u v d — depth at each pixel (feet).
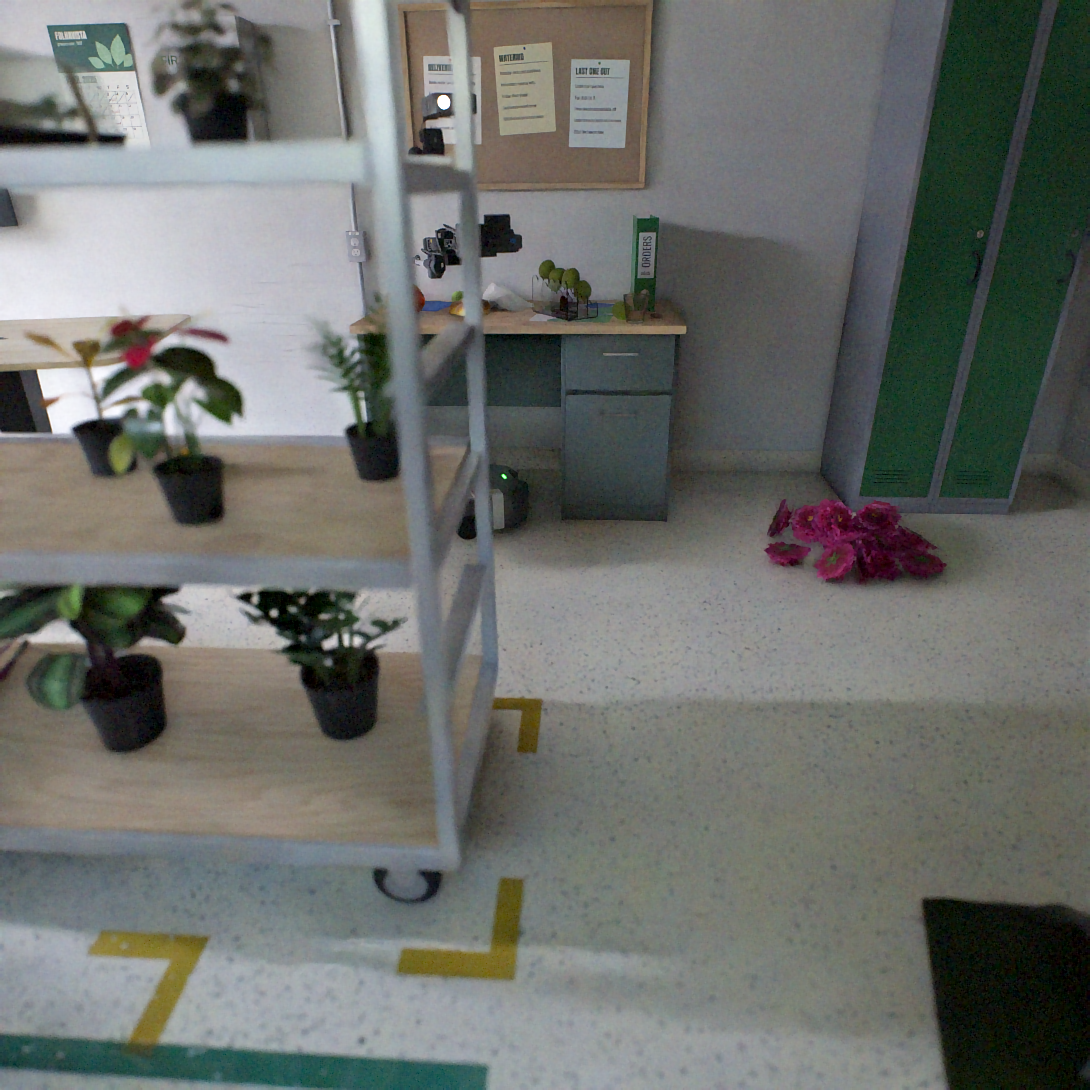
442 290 10.014
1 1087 3.538
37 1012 3.861
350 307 10.190
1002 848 4.740
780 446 10.680
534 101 8.930
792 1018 3.797
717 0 8.412
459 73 3.897
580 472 9.011
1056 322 8.305
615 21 8.528
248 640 6.996
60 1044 3.714
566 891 4.494
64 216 9.893
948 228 7.956
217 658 5.599
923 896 4.432
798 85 8.724
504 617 7.316
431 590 3.275
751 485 10.368
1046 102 7.397
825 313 9.836
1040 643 6.807
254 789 4.386
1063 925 4.128
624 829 4.918
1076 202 7.769
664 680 6.371
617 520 9.357
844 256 9.514
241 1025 3.794
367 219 9.676
